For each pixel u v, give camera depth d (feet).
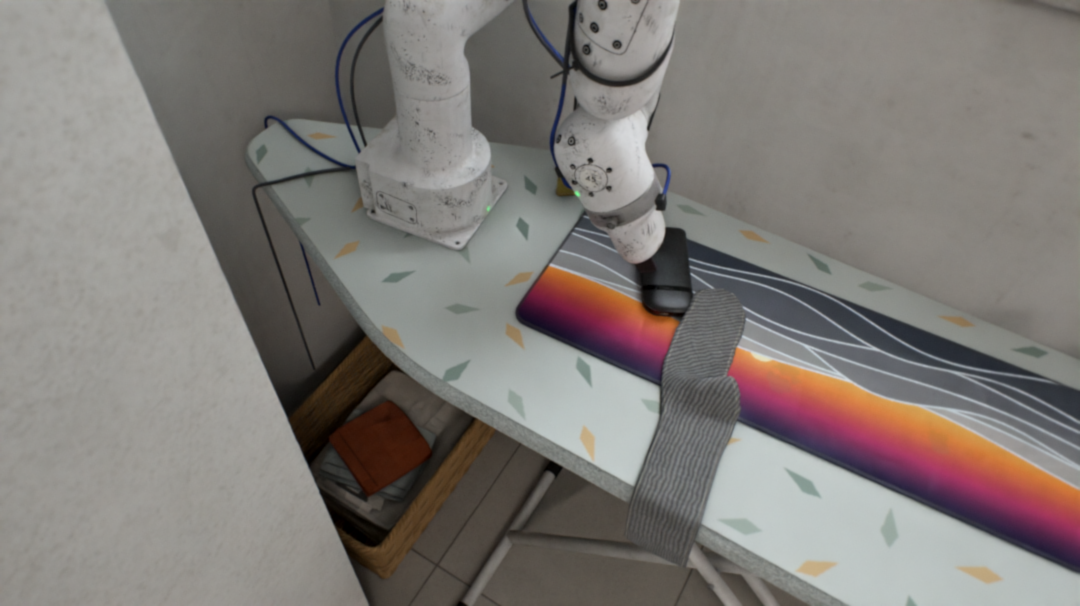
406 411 5.208
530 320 2.574
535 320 2.574
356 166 2.740
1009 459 2.298
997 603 2.028
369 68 4.043
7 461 1.124
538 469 5.371
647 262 2.506
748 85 2.915
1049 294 2.838
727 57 2.882
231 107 3.594
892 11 2.457
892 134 2.740
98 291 1.135
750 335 2.567
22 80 0.900
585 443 2.291
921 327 2.627
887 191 2.906
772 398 2.408
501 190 2.970
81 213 1.050
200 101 3.415
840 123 2.819
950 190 2.767
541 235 2.845
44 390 1.127
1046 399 2.443
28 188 0.966
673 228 2.813
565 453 2.278
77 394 1.186
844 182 2.979
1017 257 2.806
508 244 2.809
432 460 4.990
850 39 2.590
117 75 1.007
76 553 1.344
